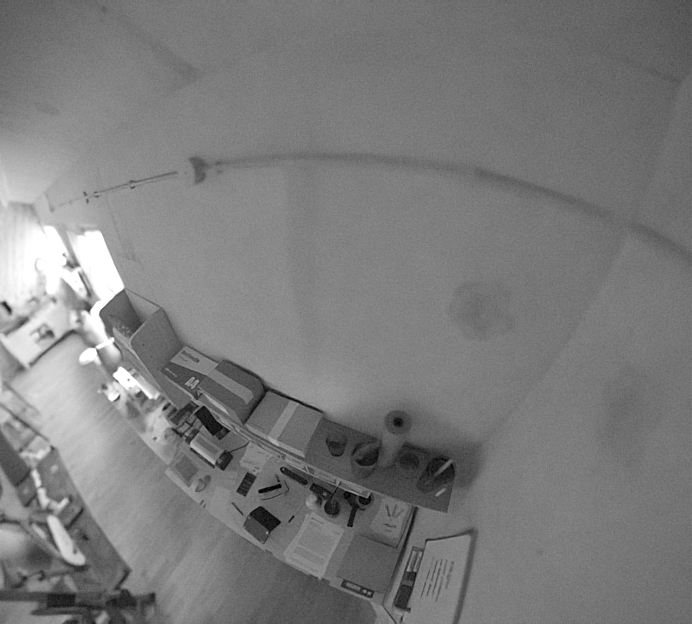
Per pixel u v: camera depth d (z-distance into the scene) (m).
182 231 0.696
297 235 0.532
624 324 0.234
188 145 0.493
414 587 0.564
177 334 1.231
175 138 0.493
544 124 0.230
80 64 0.233
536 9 0.126
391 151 0.356
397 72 0.272
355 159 0.372
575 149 0.225
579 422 0.283
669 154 0.139
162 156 0.546
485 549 0.369
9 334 2.228
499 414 0.583
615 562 0.108
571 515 0.209
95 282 2.078
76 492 1.426
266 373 0.972
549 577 0.177
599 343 0.287
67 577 0.807
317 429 0.910
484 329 0.470
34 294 2.723
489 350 0.491
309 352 0.759
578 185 0.250
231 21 0.226
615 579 0.096
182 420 1.652
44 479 1.383
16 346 2.297
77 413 2.166
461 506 0.621
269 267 0.623
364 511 1.130
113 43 0.213
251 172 0.480
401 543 0.973
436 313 0.500
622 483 0.154
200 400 1.015
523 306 0.403
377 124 0.337
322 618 1.055
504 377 0.511
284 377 0.924
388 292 0.522
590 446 0.237
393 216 0.424
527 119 0.238
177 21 0.207
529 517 0.298
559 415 0.348
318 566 0.883
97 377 2.692
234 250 0.642
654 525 0.092
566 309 0.361
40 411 2.021
